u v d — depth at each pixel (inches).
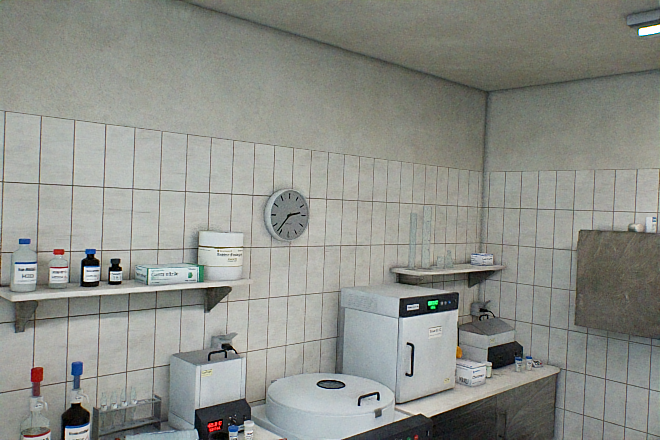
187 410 93.15
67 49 87.04
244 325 110.56
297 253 118.72
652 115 132.13
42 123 85.09
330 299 125.44
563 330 146.11
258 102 110.79
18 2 82.35
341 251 127.12
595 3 92.61
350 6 98.46
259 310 112.80
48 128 85.67
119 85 92.57
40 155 85.07
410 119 141.14
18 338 84.01
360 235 130.94
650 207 132.07
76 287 84.14
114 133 92.32
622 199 136.49
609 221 138.53
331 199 124.52
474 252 161.87
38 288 81.85
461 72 141.62
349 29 111.13
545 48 118.54
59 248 87.35
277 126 114.05
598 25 103.12
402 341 112.06
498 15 100.00
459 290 157.70
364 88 130.02
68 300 88.52
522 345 154.05
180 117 99.94
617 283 127.65
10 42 81.85
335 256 125.96
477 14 99.91
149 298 97.37
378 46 121.92
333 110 123.93
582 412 142.30
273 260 114.64
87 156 89.62
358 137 129.33
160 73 97.17
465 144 157.01
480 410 123.29
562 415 145.89
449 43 117.72
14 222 83.07
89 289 82.77
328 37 116.90
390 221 137.63
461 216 157.02
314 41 119.63
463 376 127.93
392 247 138.46
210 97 103.74
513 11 97.74
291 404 97.21
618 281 127.51
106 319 92.59
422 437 101.15
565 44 115.25
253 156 110.48
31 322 85.10
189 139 101.26
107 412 89.26
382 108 134.26
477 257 154.82
